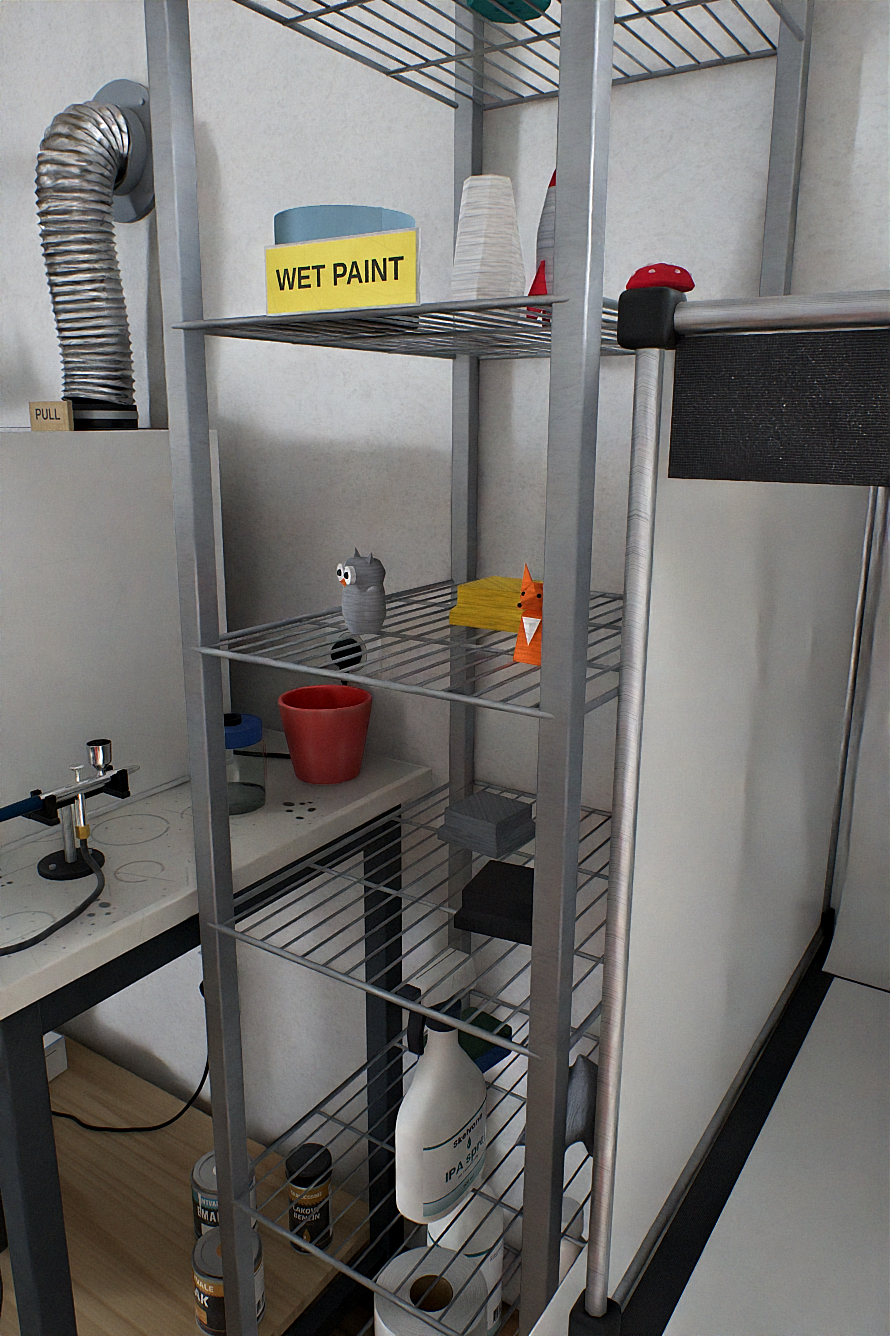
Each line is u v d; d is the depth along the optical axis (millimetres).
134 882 880
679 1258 542
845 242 817
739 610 523
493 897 787
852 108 794
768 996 736
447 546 1104
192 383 705
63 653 961
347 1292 1234
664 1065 526
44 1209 799
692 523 440
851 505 736
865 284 815
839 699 807
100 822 1010
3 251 1437
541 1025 637
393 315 592
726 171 858
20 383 1478
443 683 1146
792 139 797
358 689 1162
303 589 1240
